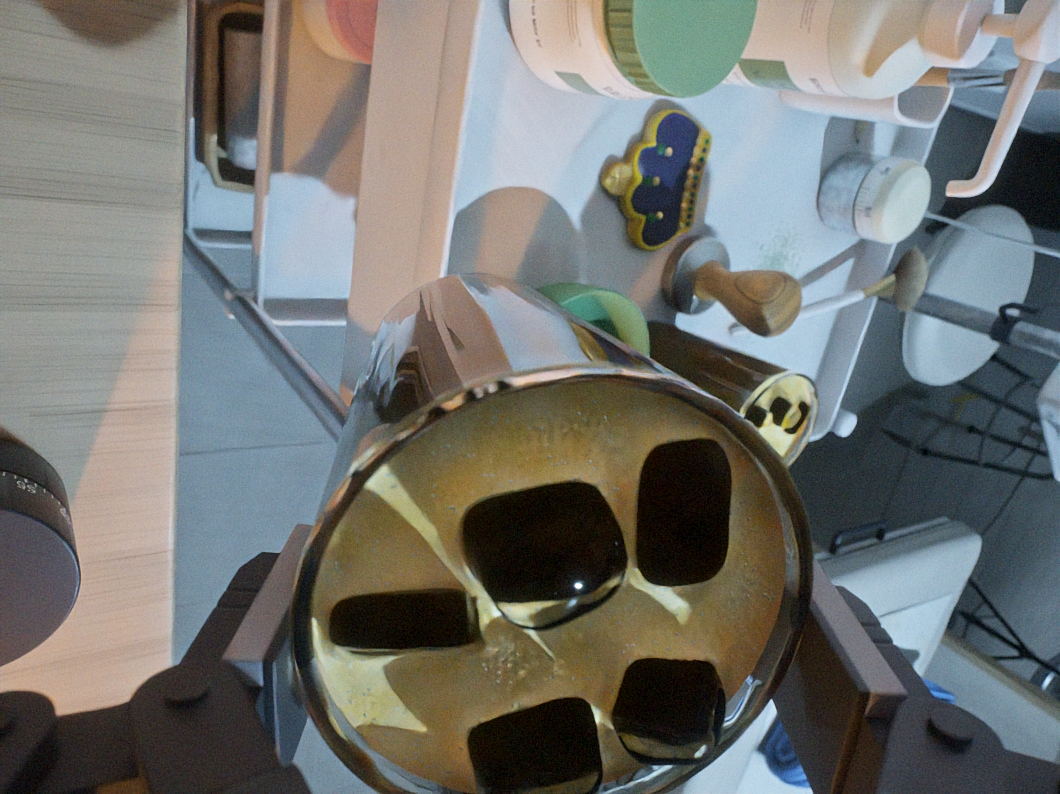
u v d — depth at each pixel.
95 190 0.256
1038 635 4.708
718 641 0.121
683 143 0.485
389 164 0.455
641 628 0.118
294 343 1.249
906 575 1.271
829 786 0.104
